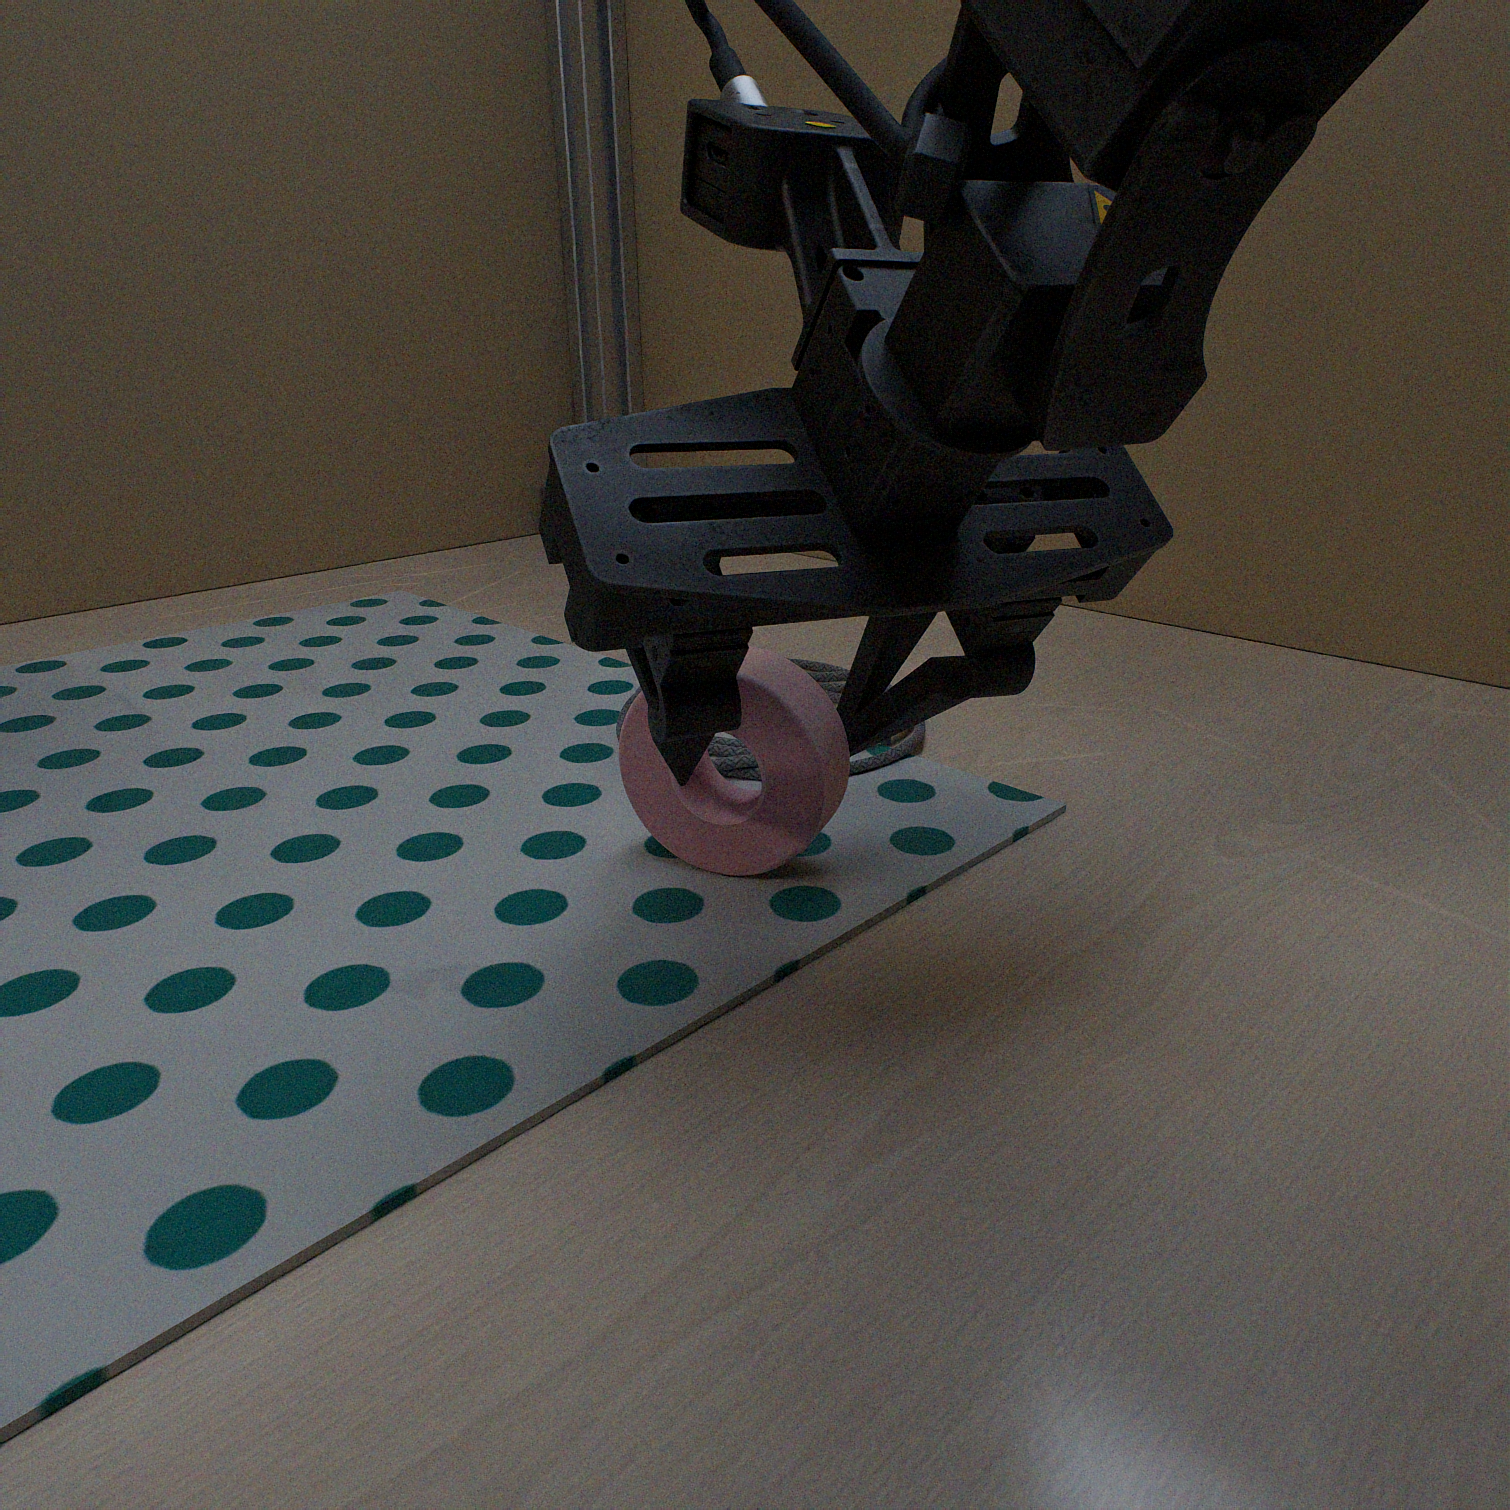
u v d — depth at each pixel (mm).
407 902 339
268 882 352
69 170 616
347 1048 273
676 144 785
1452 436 509
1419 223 496
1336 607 563
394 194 742
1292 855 370
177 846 376
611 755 448
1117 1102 257
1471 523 513
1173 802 409
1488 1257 216
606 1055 270
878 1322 203
